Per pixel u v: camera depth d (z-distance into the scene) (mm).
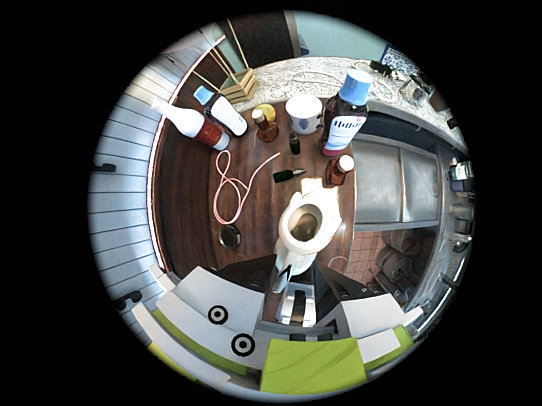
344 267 255
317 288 67
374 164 391
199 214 321
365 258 1114
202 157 312
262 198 304
